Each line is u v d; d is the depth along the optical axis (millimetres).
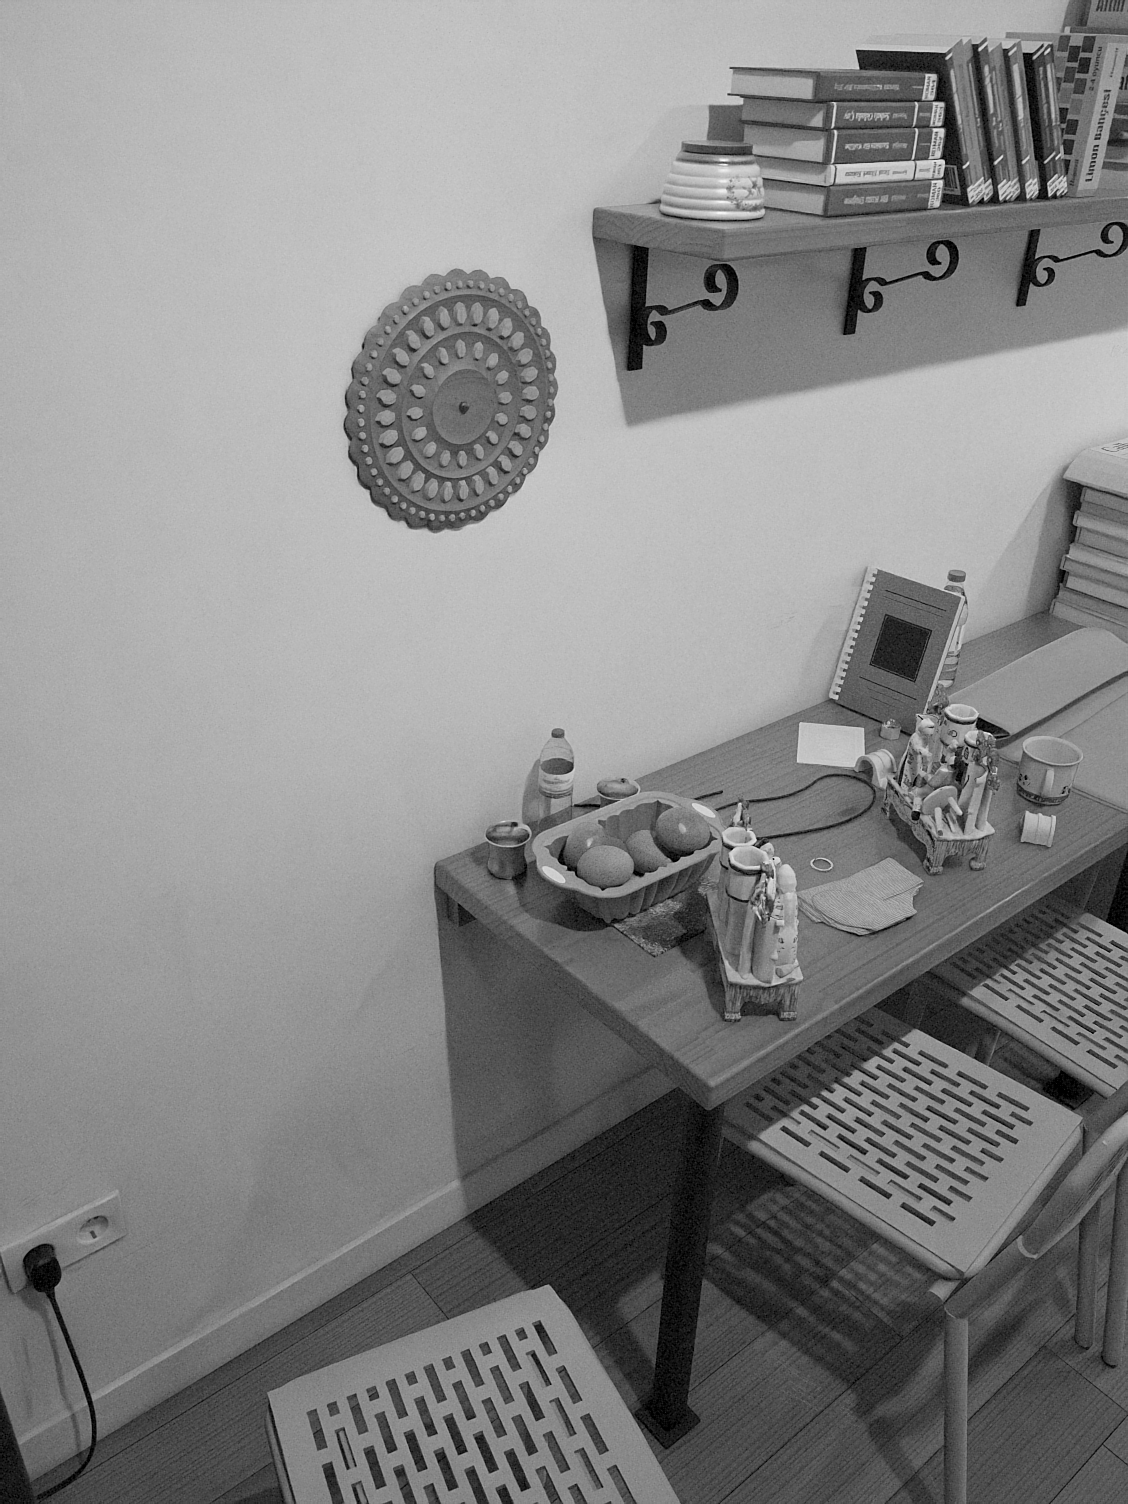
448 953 1857
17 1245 1551
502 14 1311
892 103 1455
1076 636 2383
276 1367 1891
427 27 1265
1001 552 2411
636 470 1703
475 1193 2132
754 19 1523
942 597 2050
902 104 1466
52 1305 1603
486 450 1515
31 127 1077
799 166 1461
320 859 1623
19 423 1169
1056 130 1662
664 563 1814
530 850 1785
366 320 1355
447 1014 1912
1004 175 1624
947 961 2072
